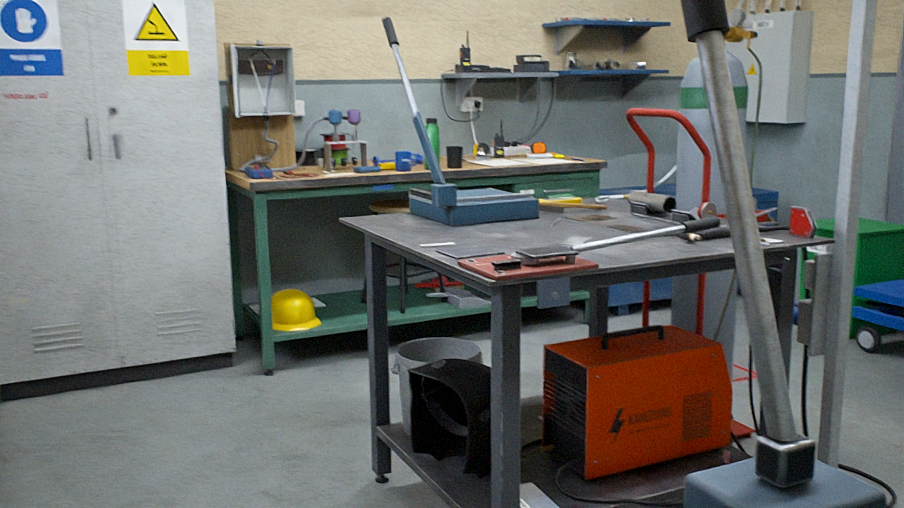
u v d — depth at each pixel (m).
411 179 3.893
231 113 3.962
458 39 4.634
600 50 5.035
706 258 2.037
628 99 5.179
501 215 2.548
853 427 3.169
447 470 2.396
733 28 2.890
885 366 3.830
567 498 2.229
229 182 4.081
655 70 4.860
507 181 4.142
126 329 3.656
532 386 3.623
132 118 3.523
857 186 2.229
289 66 3.988
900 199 4.451
